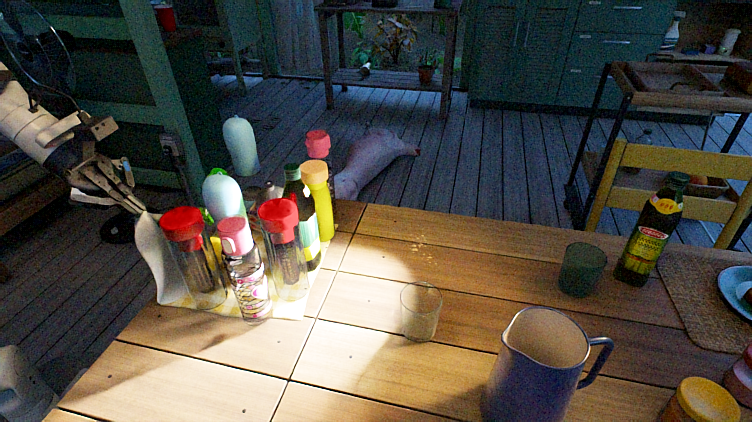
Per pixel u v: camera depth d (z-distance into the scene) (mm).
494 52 3121
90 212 2344
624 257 836
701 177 1818
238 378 701
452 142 2952
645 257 804
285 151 2890
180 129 2065
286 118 3341
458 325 781
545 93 3204
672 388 675
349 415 647
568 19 2865
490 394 602
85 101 2145
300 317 802
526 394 530
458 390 677
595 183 1785
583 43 2929
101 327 1694
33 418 940
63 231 2209
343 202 1113
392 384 687
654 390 671
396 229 1016
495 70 3194
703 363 708
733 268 861
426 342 752
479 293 844
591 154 2108
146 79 2051
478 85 3294
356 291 855
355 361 723
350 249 960
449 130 3110
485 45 3106
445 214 1062
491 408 603
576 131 3056
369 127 2807
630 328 768
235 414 652
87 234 2185
